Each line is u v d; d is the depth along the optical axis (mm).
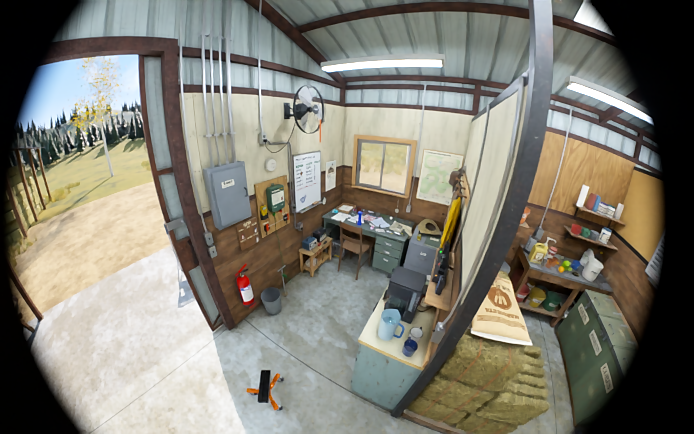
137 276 2649
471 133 2109
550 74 336
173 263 3085
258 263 2325
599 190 1522
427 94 2500
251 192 2009
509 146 599
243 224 1990
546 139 1811
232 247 1948
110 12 547
